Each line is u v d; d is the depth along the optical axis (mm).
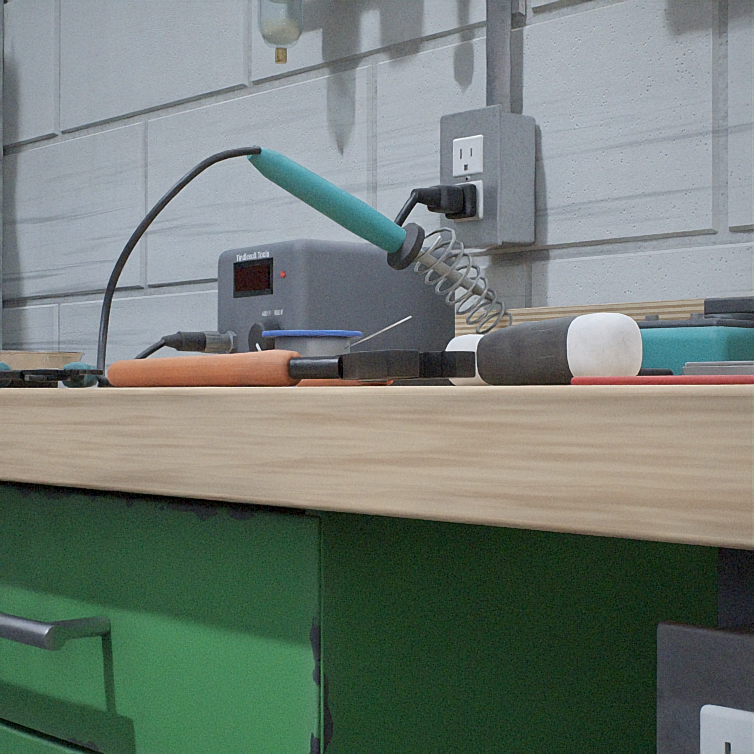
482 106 1361
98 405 662
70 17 1915
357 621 636
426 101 1417
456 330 1355
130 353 1804
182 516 699
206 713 683
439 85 1403
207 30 1687
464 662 676
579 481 453
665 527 429
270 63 1599
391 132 1453
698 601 783
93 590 758
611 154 1247
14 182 2023
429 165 1413
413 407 509
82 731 765
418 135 1425
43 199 1964
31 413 708
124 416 646
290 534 638
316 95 1540
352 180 1497
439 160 1403
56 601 786
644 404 435
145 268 1788
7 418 725
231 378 644
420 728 659
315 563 625
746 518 408
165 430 622
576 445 454
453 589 672
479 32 1370
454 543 672
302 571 631
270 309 1078
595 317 643
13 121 2026
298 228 1561
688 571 778
